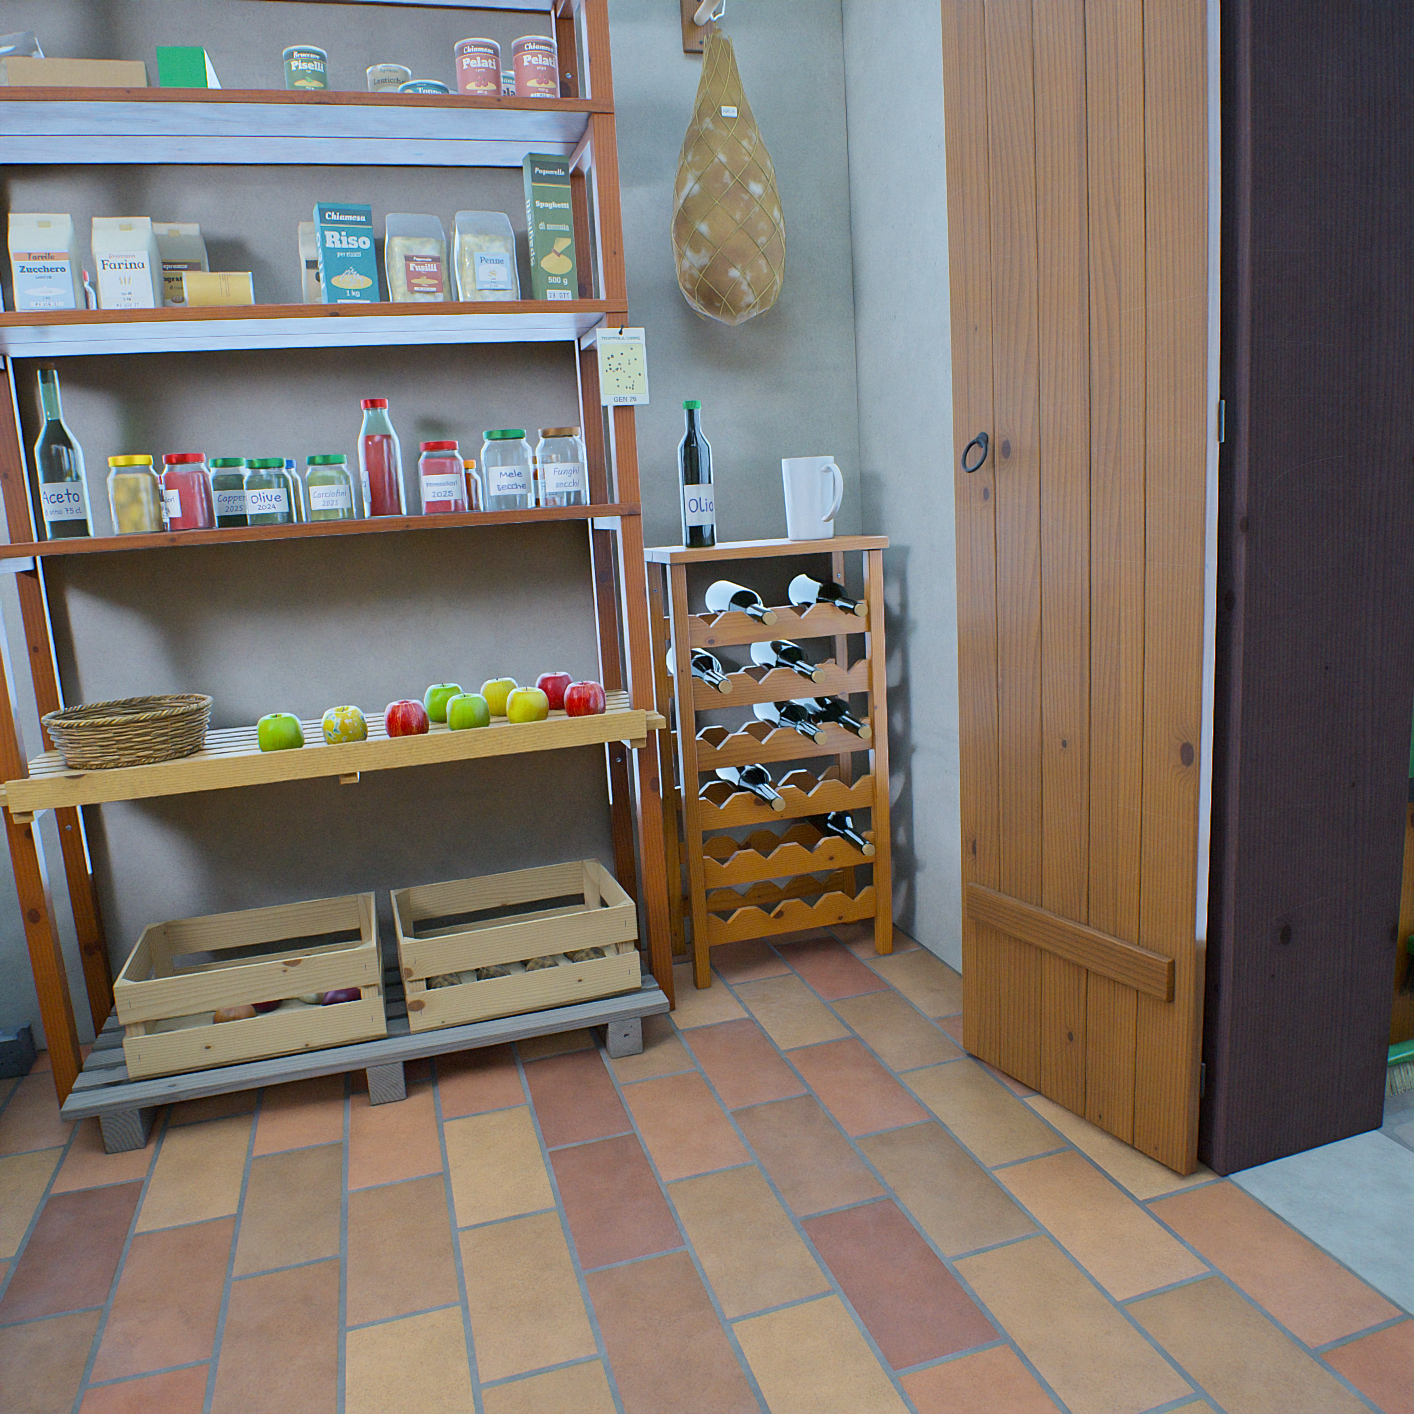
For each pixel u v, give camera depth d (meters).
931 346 2.066
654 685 2.293
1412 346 1.385
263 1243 1.498
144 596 2.039
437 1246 1.477
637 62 2.145
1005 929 1.740
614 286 1.890
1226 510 1.378
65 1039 1.818
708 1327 1.301
